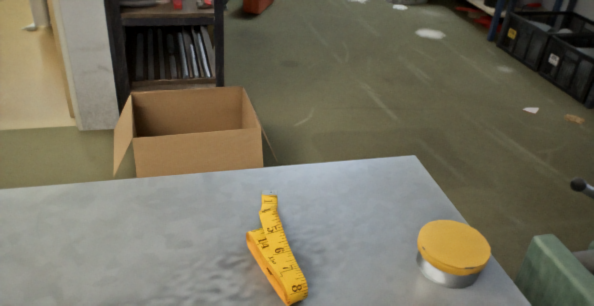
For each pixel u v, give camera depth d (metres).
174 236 0.558
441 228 0.548
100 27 2.084
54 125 2.334
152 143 1.814
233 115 2.264
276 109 2.604
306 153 2.281
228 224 0.580
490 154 2.379
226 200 0.616
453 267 0.502
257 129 1.911
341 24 3.765
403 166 0.704
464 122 2.624
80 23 2.057
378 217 0.609
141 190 0.621
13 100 2.500
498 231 1.922
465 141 2.464
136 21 2.137
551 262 0.559
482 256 0.516
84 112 2.268
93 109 2.270
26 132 2.269
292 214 0.603
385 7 4.191
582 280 0.530
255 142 1.915
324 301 0.497
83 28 2.070
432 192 0.658
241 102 2.239
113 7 2.085
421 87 2.944
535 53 3.225
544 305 0.575
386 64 3.192
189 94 2.151
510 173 2.257
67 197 0.601
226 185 0.641
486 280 0.535
